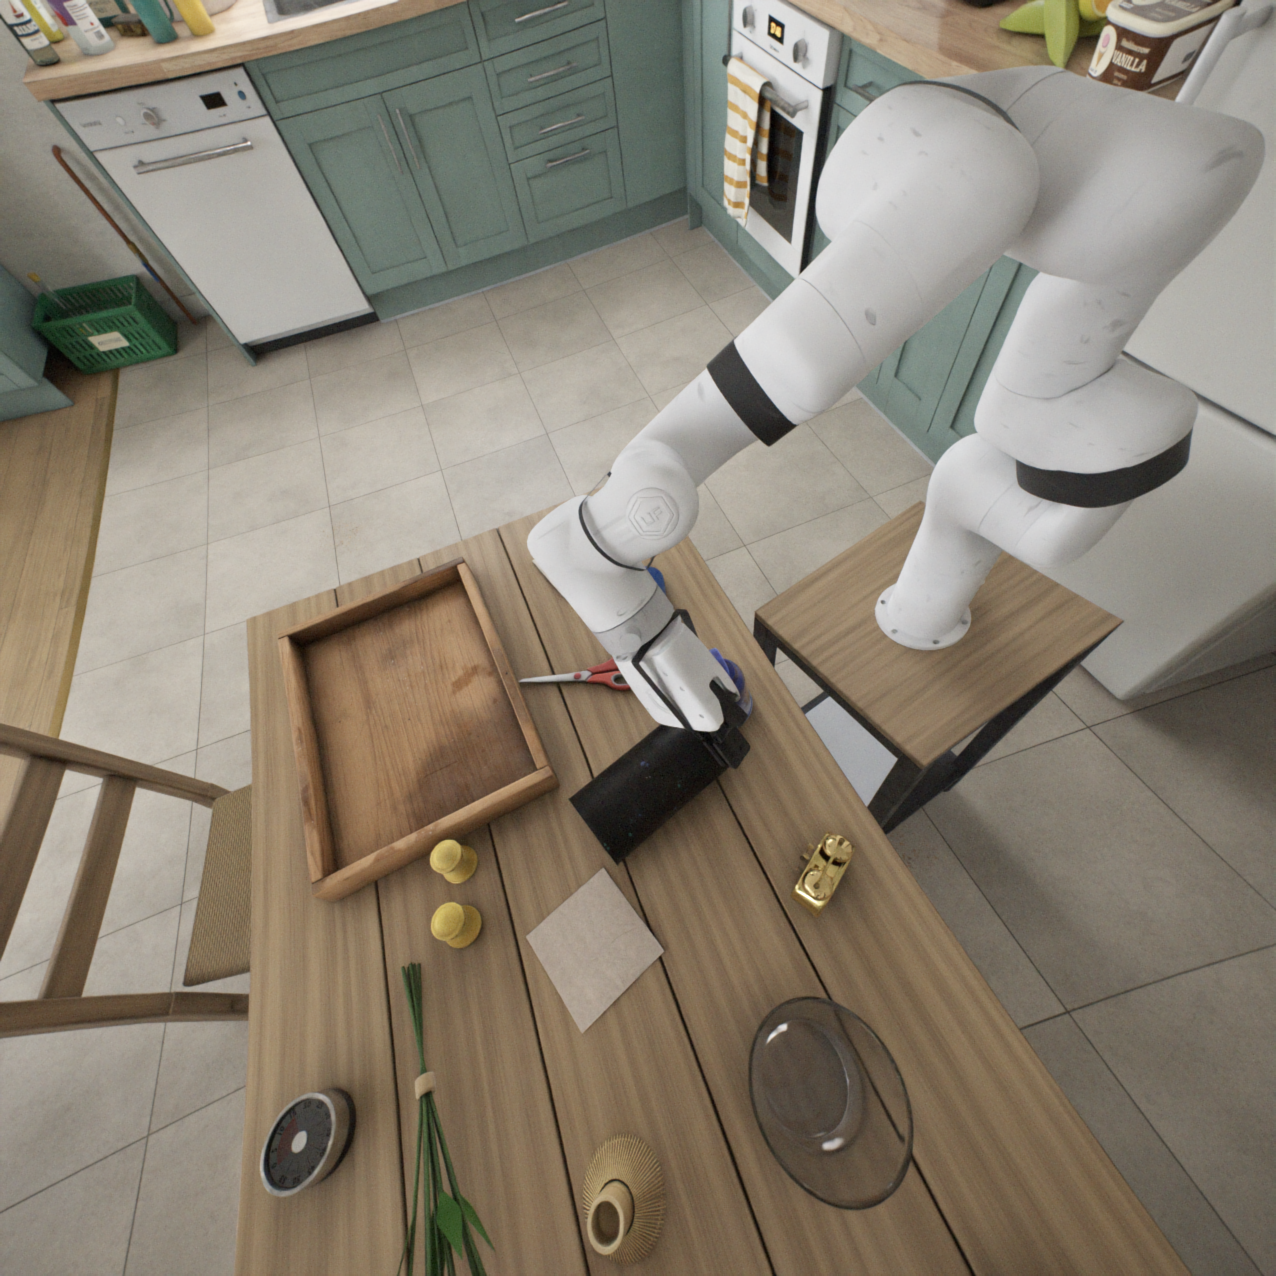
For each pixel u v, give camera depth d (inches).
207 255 103.17
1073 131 16.82
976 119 15.21
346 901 31.48
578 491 88.17
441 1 90.71
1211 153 15.50
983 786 58.30
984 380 65.35
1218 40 36.92
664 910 28.96
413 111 98.42
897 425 84.45
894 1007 25.96
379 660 38.87
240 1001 46.41
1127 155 16.00
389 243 109.41
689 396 20.51
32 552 95.93
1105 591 55.95
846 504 79.31
